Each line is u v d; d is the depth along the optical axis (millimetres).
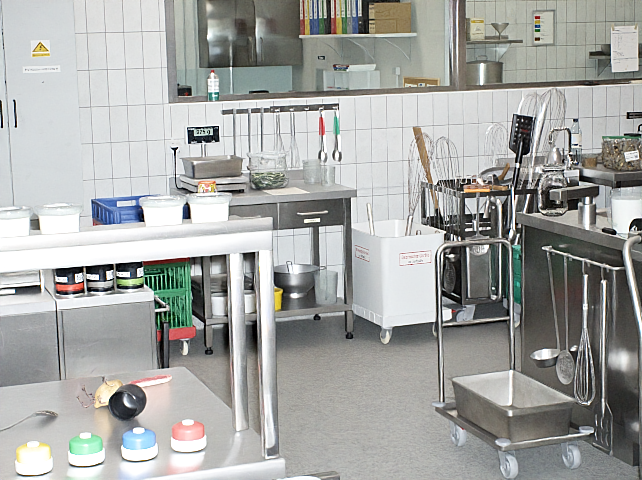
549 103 8308
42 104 6982
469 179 8140
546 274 5641
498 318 5543
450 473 5112
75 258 2377
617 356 5161
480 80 11089
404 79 8792
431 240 7198
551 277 5485
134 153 7418
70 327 4212
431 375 6561
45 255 2357
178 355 7093
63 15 6955
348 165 7887
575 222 5556
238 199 7002
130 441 2574
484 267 7575
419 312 7250
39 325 4175
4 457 2623
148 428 2793
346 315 7357
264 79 10934
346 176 7892
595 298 5281
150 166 7461
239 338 2731
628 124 8536
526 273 5808
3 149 6945
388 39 9032
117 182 7407
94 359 4254
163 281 7239
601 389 5145
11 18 6863
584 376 5409
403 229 7733
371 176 7950
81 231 2378
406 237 7134
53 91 6993
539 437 5063
